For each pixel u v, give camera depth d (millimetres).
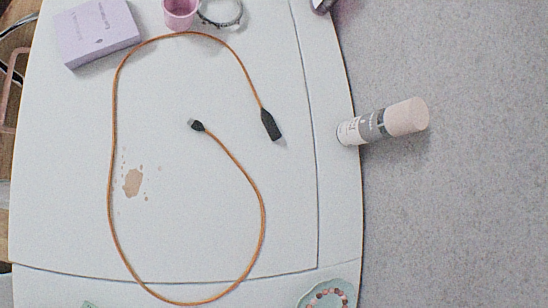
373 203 266
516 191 68
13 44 1237
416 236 176
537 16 60
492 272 61
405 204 208
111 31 343
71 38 341
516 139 80
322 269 242
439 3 176
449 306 88
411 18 221
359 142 261
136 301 242
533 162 58
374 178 274
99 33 342
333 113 316
